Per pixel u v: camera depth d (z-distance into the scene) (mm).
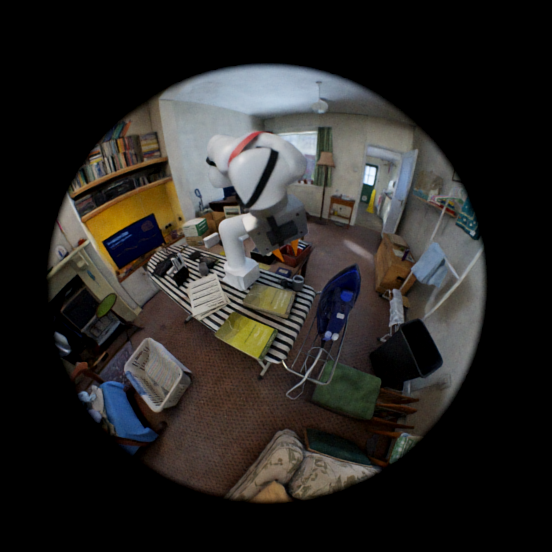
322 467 232
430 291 861
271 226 249
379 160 3781
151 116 704
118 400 508
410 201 1514
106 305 885
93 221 850
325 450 392
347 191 2613
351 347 1094
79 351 747
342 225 2984
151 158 1038
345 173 2357
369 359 980
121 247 1121
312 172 2760
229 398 863
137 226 1157
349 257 2071
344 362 1007
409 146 1150
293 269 783
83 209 590
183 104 897
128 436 325
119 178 903
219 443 596
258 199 194
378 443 454
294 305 543
